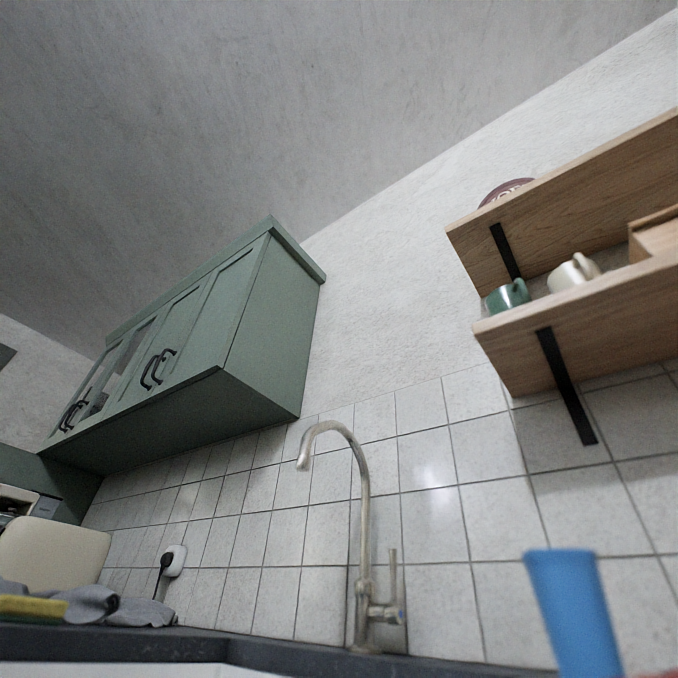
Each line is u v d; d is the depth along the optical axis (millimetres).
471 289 963
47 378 2752
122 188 1787
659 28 1129
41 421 2620
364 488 714
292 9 1215
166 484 1329
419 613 584
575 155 1021
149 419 1170
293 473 955
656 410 548
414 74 1339
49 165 1714
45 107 1508
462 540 610
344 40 1273
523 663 472
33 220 1972
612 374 617
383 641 591
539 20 1190
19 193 1844
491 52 1269
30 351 2721
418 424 804
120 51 1338
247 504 994
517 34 1224
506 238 774
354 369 1067
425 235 1258
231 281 1261
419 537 657
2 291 2454
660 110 918
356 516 764
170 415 1134
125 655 503
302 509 864
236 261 1374
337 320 1285
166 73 1387
